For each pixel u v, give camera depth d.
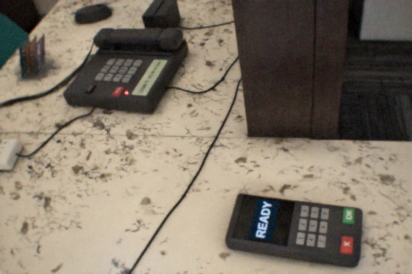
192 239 0.514
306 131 0.593
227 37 0.836
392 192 0.513
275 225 0.480
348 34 2.042
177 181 0.586
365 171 0.545
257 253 0.486
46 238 0.547
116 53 0.795
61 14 1.066
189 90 0.729
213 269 0.480
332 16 0.442
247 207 0.505
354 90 1.732
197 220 0.534
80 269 0.504
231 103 0.687
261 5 0.448
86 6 0.995
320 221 0.474
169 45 0.748
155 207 0.559
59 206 0.585
